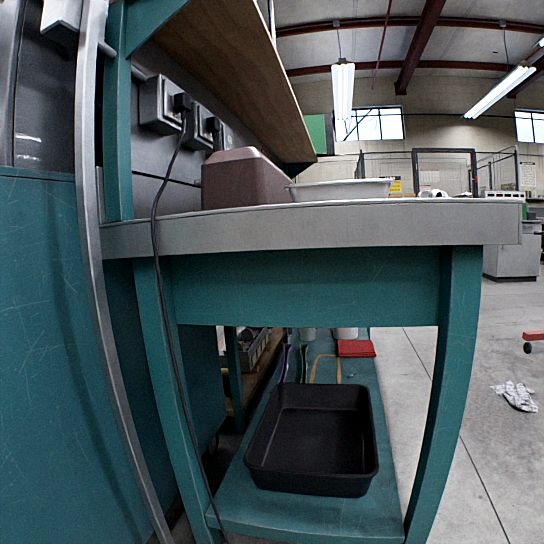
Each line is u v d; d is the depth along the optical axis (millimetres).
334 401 1001
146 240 441
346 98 4863
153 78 503
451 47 4180
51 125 404
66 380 422
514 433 947
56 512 346
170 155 652
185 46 587
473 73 5025
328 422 932
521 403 1076
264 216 393
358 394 980
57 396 399
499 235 325
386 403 1347
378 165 6130
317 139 1845
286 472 614
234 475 722
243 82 810
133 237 446
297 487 634
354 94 5950
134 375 600
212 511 598
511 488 701
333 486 609
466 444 964
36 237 379
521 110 5133
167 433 554
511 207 315
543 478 690
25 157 364
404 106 5746
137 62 501
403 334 2214
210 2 445
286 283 496
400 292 455
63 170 442
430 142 5762
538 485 672
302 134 1384
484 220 327
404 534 487
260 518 577
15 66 315
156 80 503
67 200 436
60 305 423
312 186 409
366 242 368
